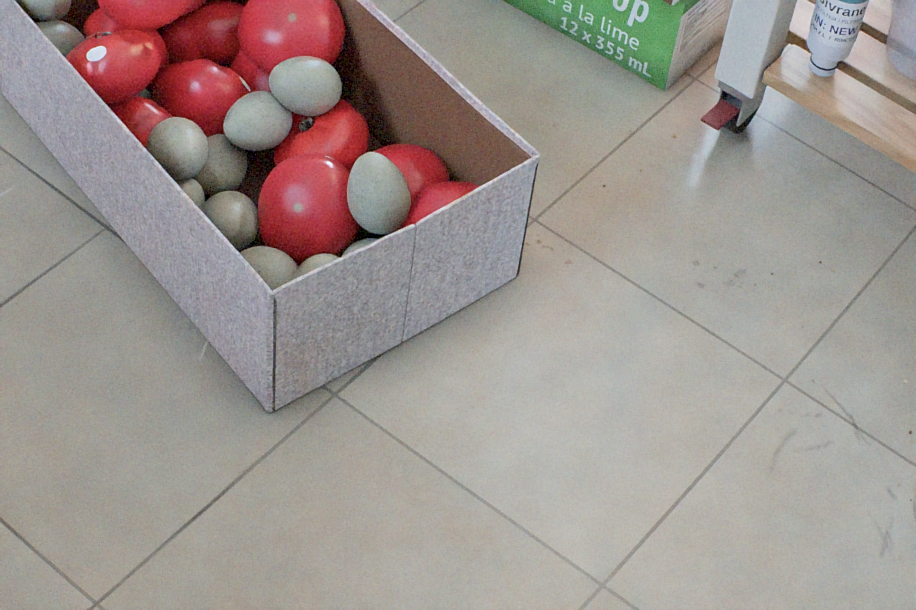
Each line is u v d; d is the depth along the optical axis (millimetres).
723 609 1423
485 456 1509
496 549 1444
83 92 1550
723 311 1651
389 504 1465
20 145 1713
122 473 1458
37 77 1641
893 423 1576
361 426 1518
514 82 1845
